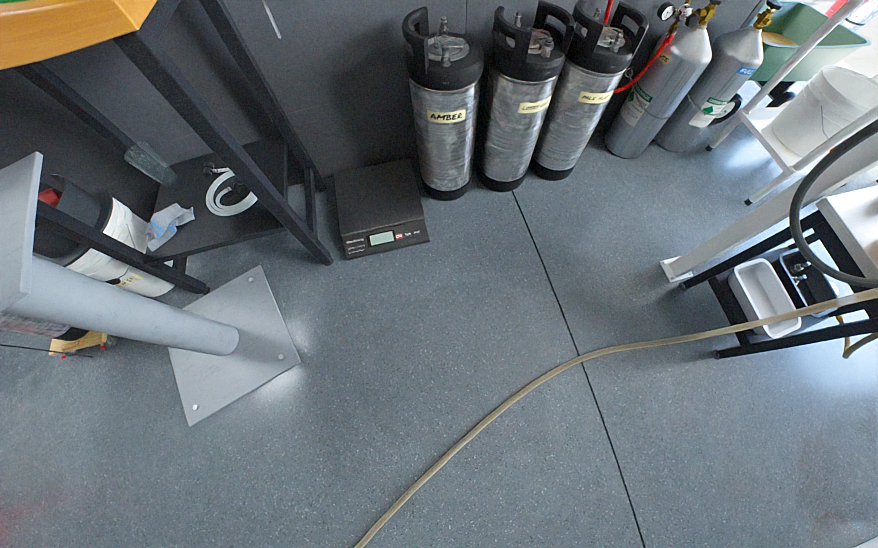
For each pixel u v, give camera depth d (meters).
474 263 1.106
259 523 0.787
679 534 0.760
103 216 0.763
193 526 0.774
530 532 0.782
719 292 0.906
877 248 0.483
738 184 1.266
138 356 0.973
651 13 0.855
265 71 0.794
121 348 0.983
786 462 0.816
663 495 0.805
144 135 0.839
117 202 0.839
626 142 1.225
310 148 1.102
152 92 0.733
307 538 0.776
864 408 0.866
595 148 1.332
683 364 0.955
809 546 0.716
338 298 1.057
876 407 0.865
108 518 0.767
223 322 1.011
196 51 0.682
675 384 0.931
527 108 0.841
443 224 1.171
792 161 0.998
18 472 0.805
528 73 0.734
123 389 0.926
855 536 0.720
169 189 0.891
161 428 0.882
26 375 0.935
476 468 0.851
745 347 0.835
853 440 0.826
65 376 0.937
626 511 0.794
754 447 0.842
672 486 0.813
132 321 0.608
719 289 0.904
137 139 0.842
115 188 0.975
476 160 1.298
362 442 0.879
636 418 0.894
